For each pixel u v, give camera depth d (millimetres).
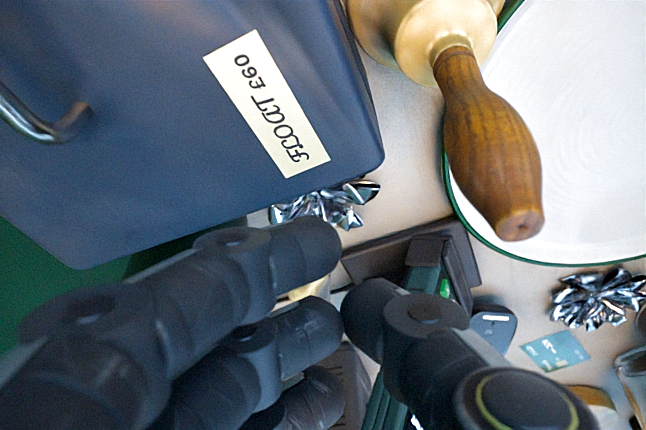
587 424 83
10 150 170
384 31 195
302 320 131
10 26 138
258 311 112
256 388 113
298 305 138
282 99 158
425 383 105
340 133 169
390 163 290
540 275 378
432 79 188
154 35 141
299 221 127
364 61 241
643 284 372
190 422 95
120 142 169
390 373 126
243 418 110
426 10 167
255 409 121
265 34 142
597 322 388
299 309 135
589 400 511
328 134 169
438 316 123
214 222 200
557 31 224
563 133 267
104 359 68
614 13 218
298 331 128
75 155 173
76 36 141
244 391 110
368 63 242
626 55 234
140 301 81
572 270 374
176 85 153
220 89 155
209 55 146
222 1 134
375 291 141
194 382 103
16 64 146
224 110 160
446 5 165
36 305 392
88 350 68
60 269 427
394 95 256
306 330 130
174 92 155
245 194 189
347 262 341
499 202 108
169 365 85
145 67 148
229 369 110
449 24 167
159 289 88
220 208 194
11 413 54
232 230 121
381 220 326
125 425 65
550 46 229
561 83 244
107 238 205
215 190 187
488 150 114
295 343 126
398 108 262
